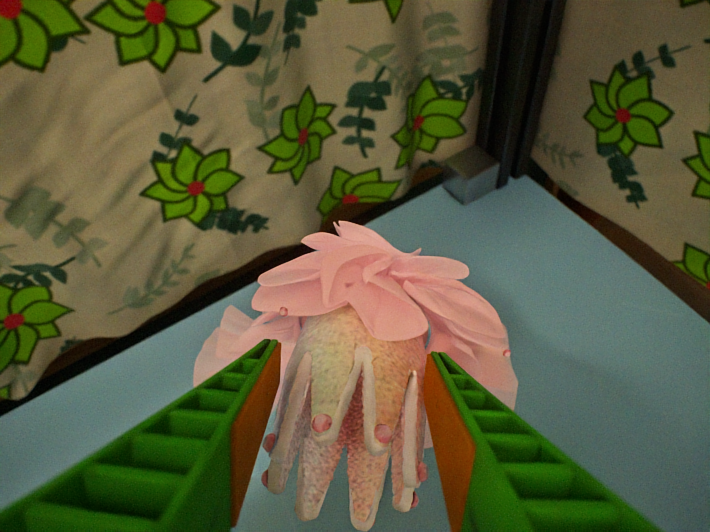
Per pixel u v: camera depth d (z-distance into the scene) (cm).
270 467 12.2
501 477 6.8
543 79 37.8
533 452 8.2
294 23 31.4
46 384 63.9
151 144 31.1
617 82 34.3
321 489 13.1
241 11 27.1
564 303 37.6
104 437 34.4
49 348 38.2
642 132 34.9
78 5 23.4
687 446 29.7
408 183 46.8
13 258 30.7
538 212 43.8
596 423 31.5
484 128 43.0
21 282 32.8
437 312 13.2
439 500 29.7
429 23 36.6
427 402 12.5
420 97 42.0
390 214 45.5
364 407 11.5
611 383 33.1
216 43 28.0
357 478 13.6
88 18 24.1
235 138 33.7
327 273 13.0
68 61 25.3
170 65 27.8
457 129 44.4
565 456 7.6
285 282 13.7
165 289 39.8
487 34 38.4
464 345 14.5
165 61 27.5
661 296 36.9
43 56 24.2
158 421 8.0
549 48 35.6
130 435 7.2
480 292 39.1
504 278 39.7
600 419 31.6
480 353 16.4
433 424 11.4
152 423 7.8
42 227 29.4
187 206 35.9
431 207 45.5
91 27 24.5
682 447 29.7
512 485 7.2
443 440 10.2
